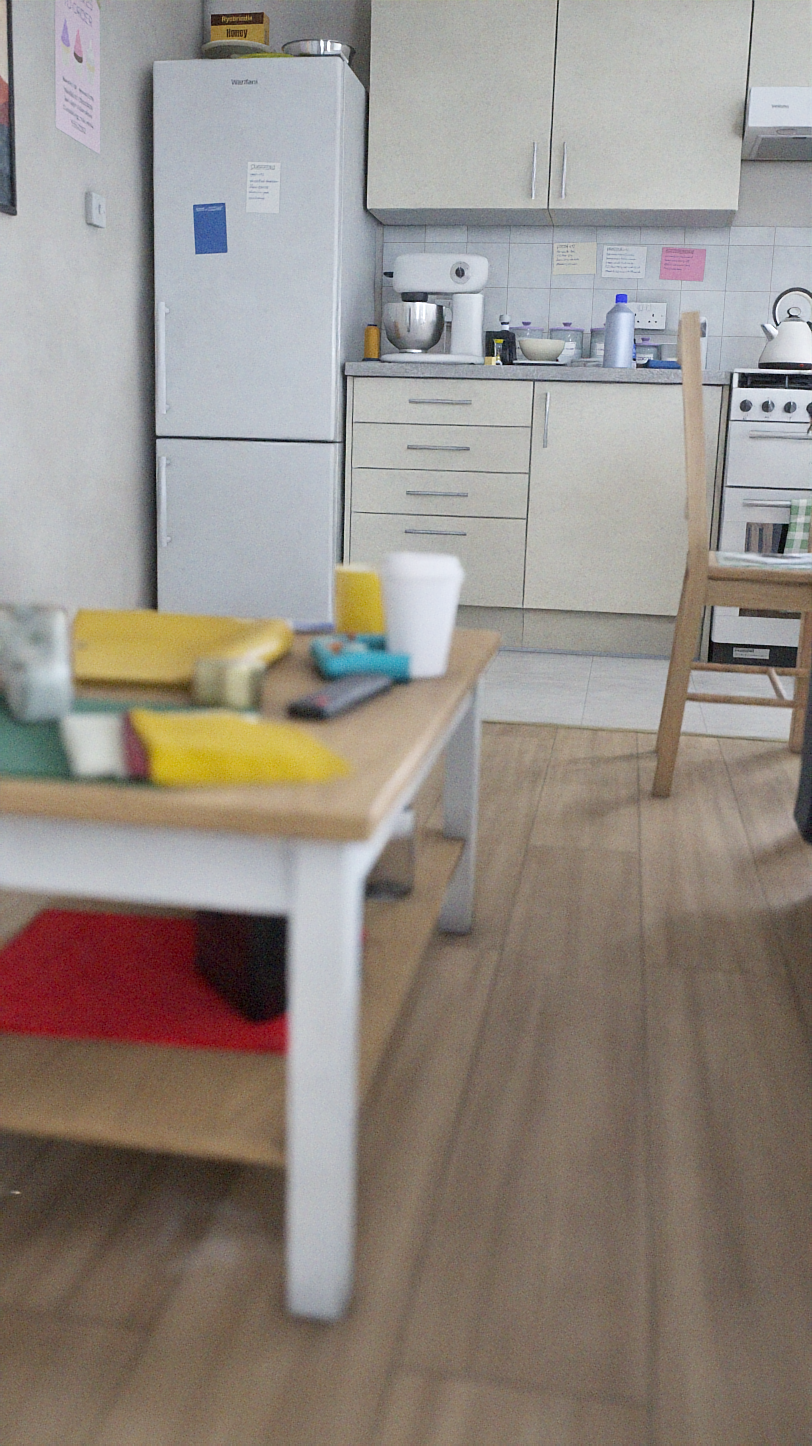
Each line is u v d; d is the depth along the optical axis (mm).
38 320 3358
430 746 1116
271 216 3870
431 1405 892
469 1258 1058
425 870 1597
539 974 1636
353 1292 1011
